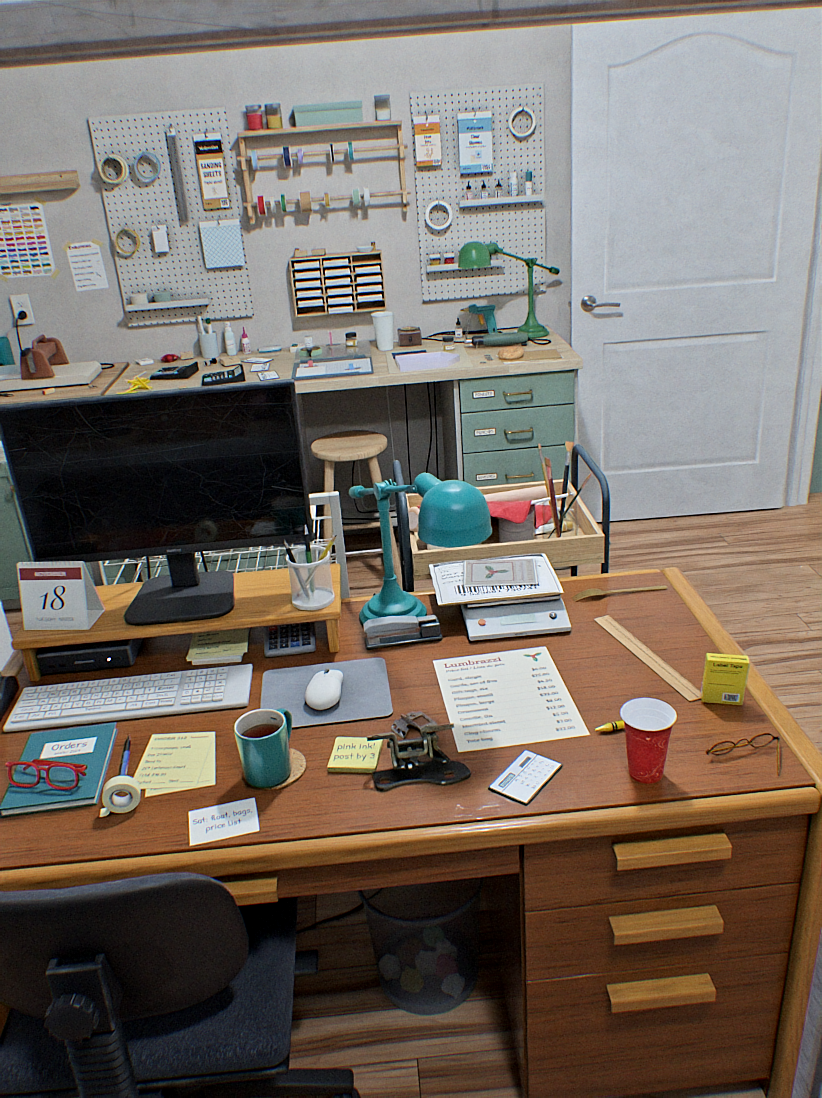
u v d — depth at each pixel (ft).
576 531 7.006
